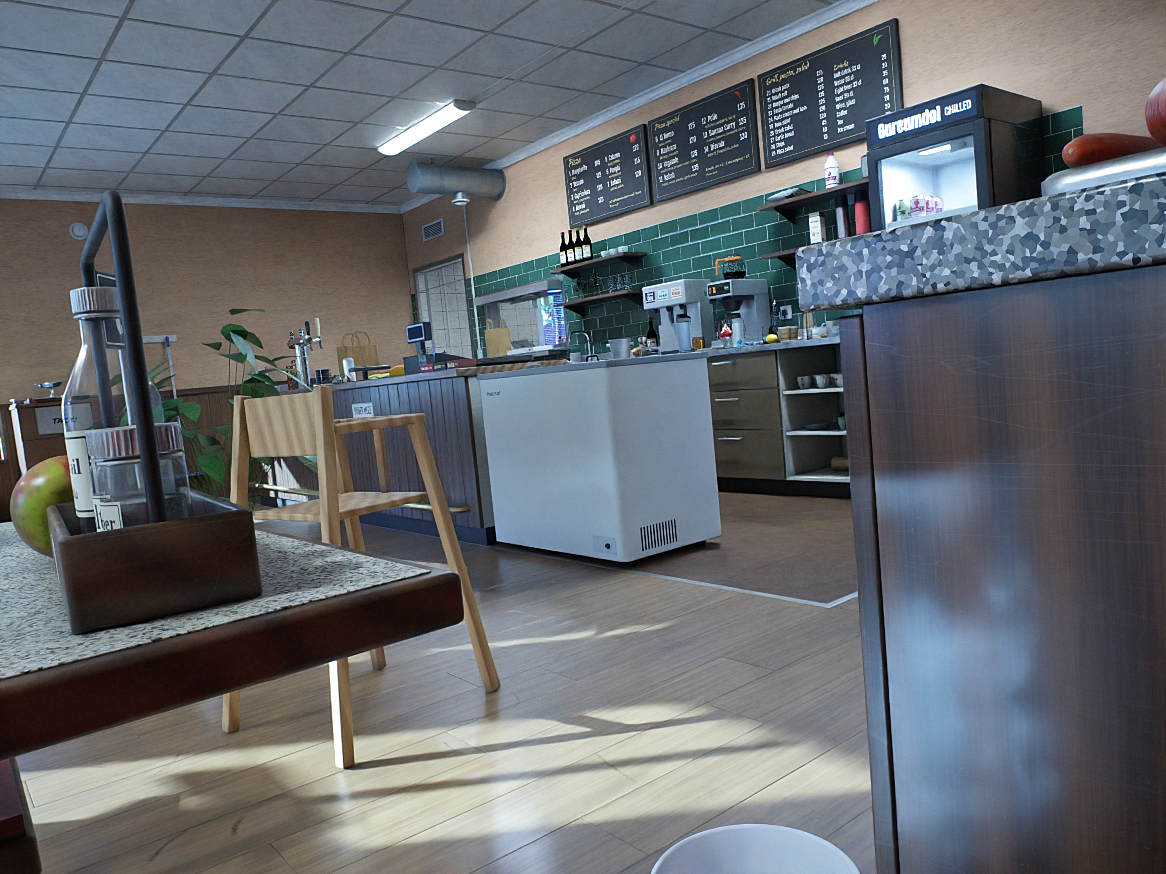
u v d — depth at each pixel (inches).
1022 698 18.35
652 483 143.37
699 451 150.38
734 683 87.50
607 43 206.56
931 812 20.44
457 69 213.95
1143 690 16.45
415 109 241.50
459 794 69.39
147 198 305.07
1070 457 16.96
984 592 18.72
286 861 61.66
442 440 179.50
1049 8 162.43
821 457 205.53
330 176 305.42
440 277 380.76
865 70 192.03
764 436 200.58
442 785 71.25
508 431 161.27
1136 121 153.81
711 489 152.35
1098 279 16.15
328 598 16.41
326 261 348.08
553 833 62.06
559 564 150.78
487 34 193.94
